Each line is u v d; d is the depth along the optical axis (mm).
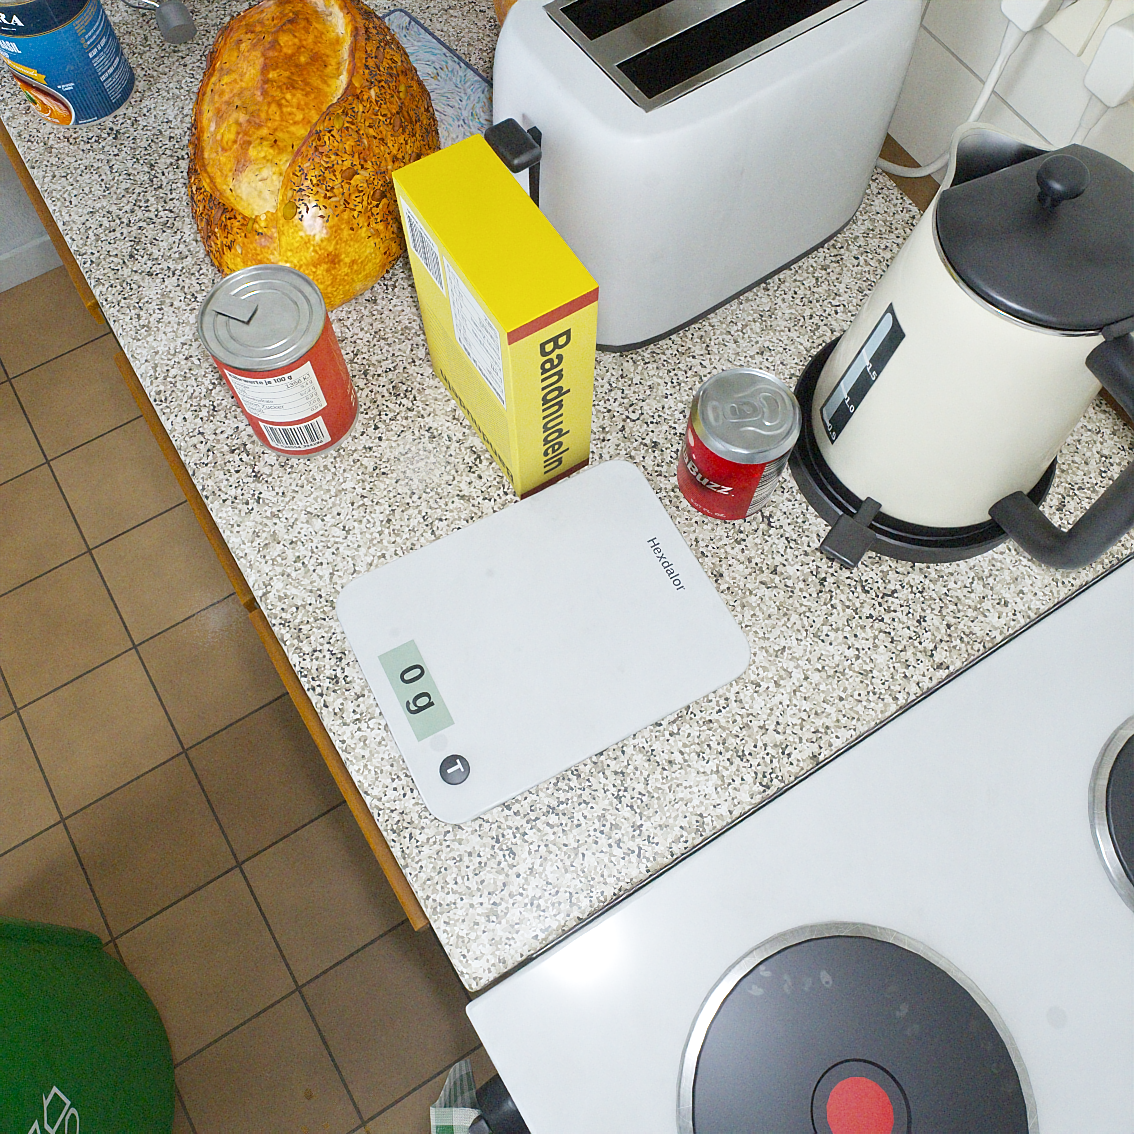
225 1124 1307
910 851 571
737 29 589
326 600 628
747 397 584
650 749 593
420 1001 1368
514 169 564
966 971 546
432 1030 1353
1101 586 636
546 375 535
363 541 645
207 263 732
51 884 1423
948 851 571
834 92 578
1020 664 615
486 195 514
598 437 676
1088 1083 524
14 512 1655
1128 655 618
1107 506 502
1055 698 607
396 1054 1341
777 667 613
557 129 558
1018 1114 511
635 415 683
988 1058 522
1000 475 563
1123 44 519
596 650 598
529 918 555
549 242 502
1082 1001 540
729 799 582
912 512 605
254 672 1550
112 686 1539
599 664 595
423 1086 1326
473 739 576
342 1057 1339
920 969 539
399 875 607
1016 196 475
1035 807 581
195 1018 1356
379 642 599
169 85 802
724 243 638
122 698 1532
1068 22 571
